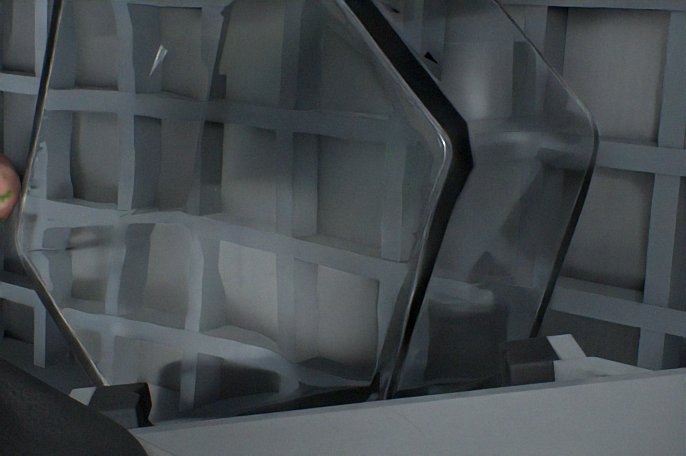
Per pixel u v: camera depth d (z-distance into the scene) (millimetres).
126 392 235
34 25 367
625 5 236
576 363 223
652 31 250
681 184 234
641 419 174
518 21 268
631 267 258
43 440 79
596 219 262
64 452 78
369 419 184
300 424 185
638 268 257
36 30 343
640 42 252
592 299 247
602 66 257
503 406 184
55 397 82
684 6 229
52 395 82
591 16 257
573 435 171
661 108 250
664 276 237
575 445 168
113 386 239
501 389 192
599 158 242
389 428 180
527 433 174
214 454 178
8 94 378
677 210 235
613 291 249
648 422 173
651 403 179
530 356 230
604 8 256
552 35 250
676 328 237
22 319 386
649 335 241
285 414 191
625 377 191
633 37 252
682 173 232
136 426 227
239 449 179
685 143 233
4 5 374
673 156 233
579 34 260
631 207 257
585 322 266
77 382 345
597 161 243
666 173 234
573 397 184
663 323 238
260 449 178
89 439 80
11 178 345
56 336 359
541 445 169
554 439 171
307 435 181
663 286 238
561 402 183
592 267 264
